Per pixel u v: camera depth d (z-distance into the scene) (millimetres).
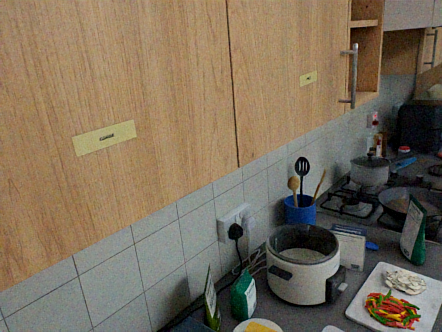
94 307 796
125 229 827
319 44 793
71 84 374
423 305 956
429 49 1651
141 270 886
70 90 374
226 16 542
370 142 1983
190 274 1037
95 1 379
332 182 1778
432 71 2645
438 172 1774
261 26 615
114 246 810
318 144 1575
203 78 525
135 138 449
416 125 2055
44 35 345
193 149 534
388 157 2090
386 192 1464
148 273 907
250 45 600
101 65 396
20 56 332
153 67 452
